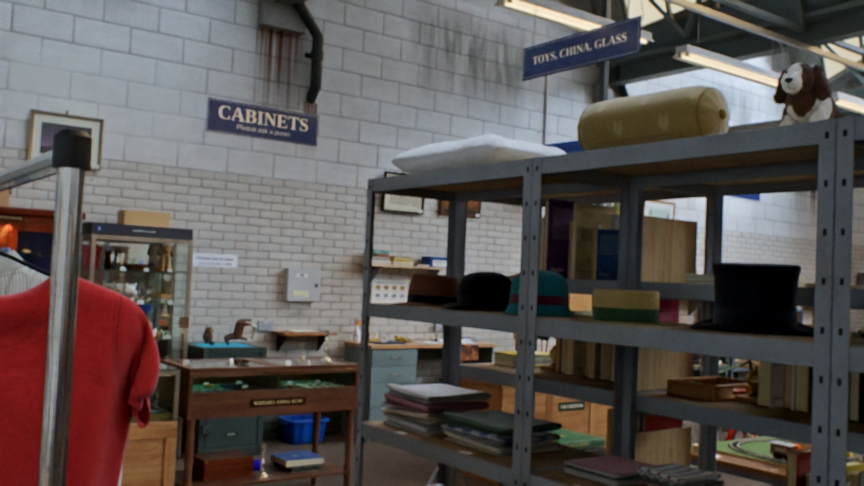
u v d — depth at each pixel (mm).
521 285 2468
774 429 2288
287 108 7957
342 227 8296
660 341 2061
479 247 9315
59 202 811
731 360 11100
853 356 1681
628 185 2682
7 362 1185
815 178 2650
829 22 8221
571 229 3227
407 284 8742
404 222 8733
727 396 2614
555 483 2315
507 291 2841
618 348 2667
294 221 7992
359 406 3138
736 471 4104
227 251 7594
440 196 3369
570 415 6893
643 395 2668
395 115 8674
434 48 8973
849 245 1698
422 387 3196
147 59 7187
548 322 2374
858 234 14132
